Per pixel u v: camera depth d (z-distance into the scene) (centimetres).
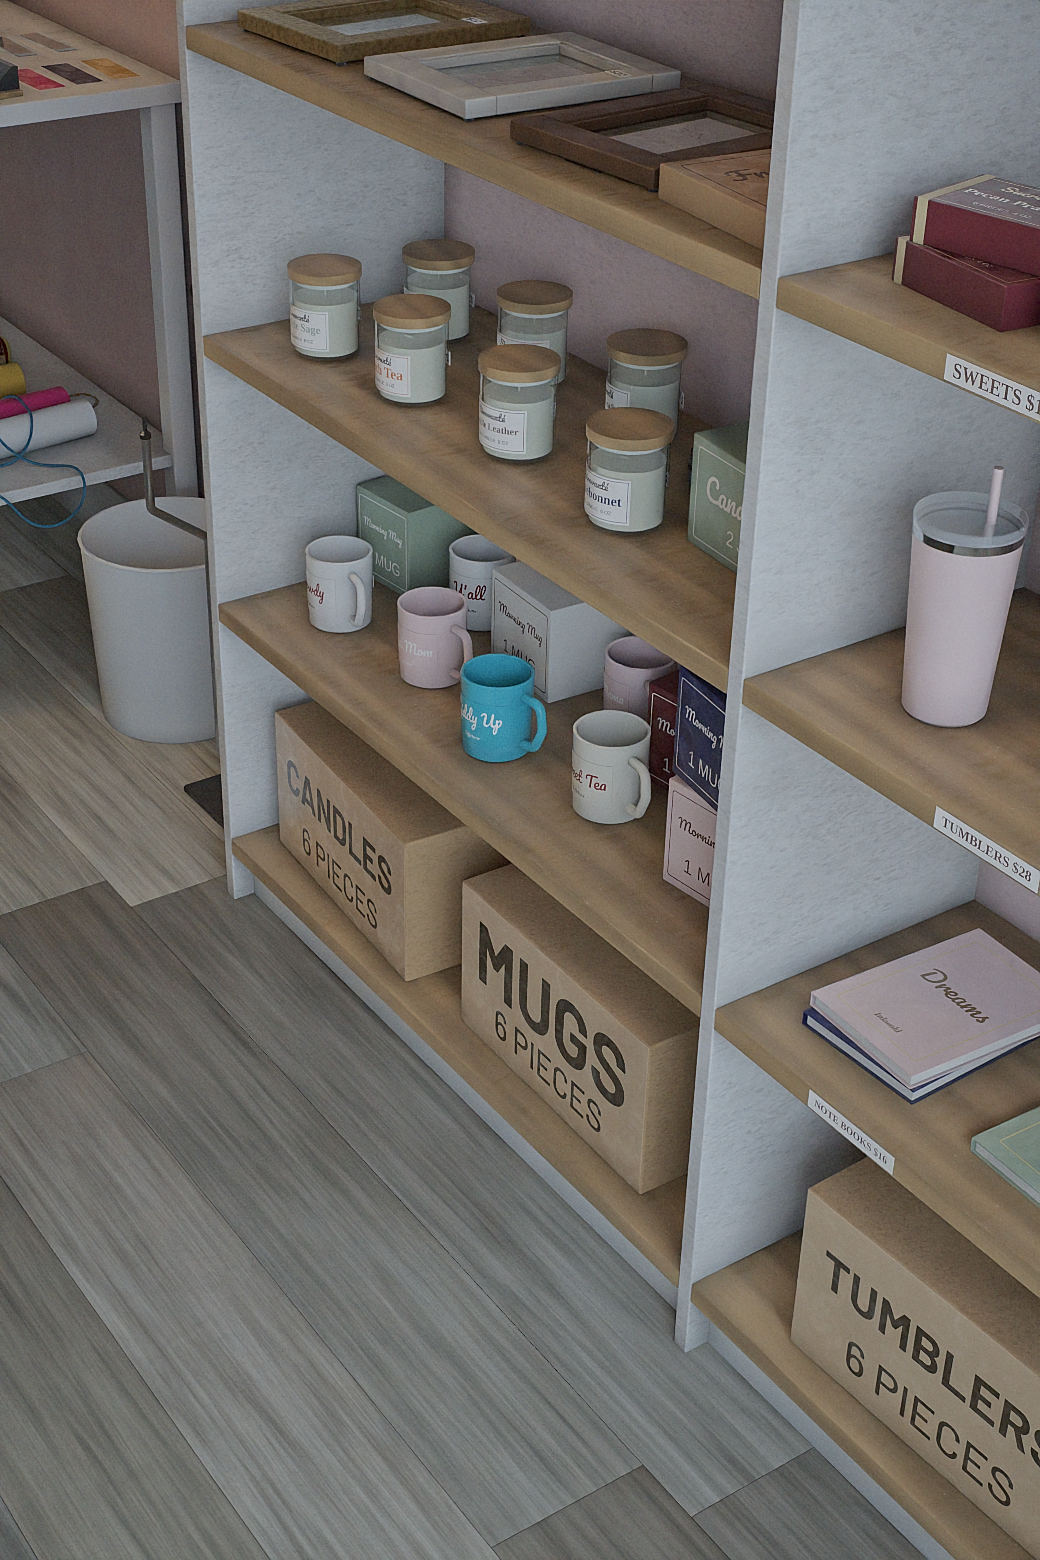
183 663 321.8
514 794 233.3
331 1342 225.3
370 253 260.8
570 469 220.9
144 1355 223.2
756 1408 218.7
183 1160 248.9
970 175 172.2
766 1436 215.6
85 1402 217.6
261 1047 266.9
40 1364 221.9
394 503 268.8
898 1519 205.5
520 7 239.4
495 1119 253.2
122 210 345.4
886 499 183.6
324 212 254.6
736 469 196.4
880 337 157.6
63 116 306.8
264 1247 237.0
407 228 262.2
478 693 234.5
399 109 205.7
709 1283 219.7
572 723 246.7
